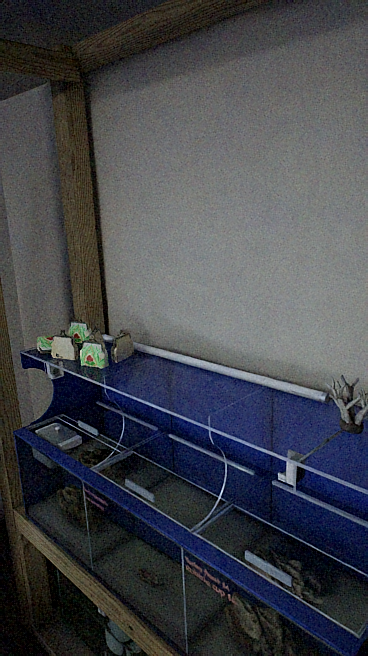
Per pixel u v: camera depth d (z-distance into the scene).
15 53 1.540
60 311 2.333
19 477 1.842
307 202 1.271
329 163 1.205
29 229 2.374
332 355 1.319
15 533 1.875
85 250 1.898
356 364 1.273
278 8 1.211
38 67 1.603
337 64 1.138
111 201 1.863
